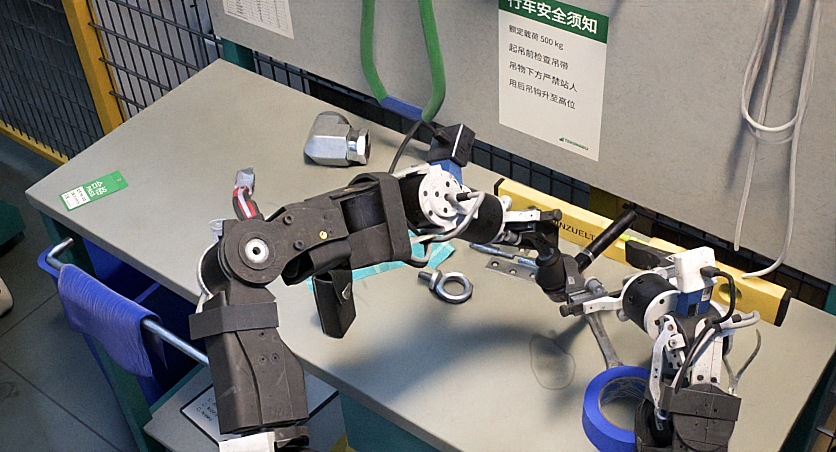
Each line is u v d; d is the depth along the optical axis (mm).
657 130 1337
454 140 1045
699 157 1319
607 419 1183
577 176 1483
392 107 1528
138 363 1545
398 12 1516
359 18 1579
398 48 1564
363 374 1306
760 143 1244
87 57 2387
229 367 849
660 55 1262
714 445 915
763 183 1277
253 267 866
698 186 1348
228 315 853
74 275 1545
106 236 1537
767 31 1092
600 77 1345
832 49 1108
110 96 2477
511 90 1464
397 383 1291
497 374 1292
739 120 1244
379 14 1545
